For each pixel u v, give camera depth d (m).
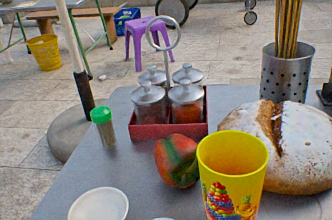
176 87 0.562
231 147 0.375
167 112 0.621
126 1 3.578
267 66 0.556
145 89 0.549
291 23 0.516
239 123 0.465
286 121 0.437
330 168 0.398
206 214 0.377
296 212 0.400
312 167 0.393
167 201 0.439
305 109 0.465
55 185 0.492
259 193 0.334
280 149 0.415
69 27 1.186
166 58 0.553
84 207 0.425
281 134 0.422
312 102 0.623
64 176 0.508
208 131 0.575
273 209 0.408
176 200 0.439
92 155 0.549
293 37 0.536
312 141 0.409
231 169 0.393
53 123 1.440
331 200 0.411
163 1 2.783
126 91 0.753
